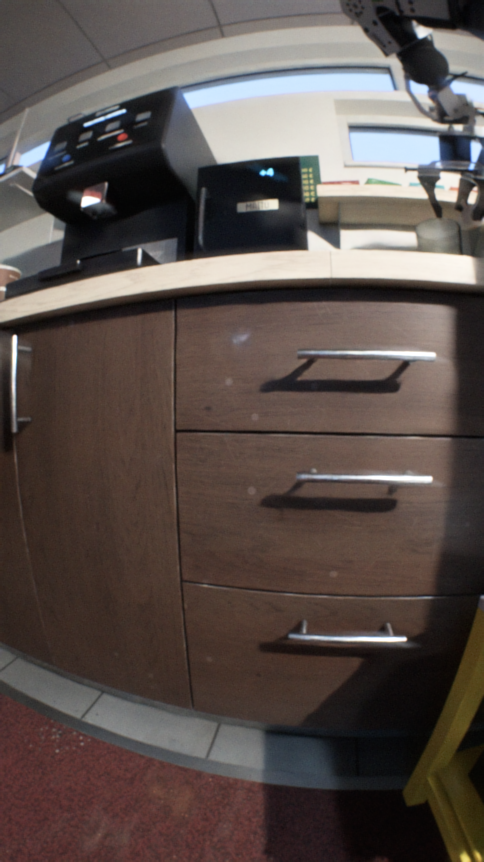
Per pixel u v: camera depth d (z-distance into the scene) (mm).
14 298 542
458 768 312
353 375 427
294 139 931
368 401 426
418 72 275
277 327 442
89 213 582
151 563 517
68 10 613
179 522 499
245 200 580
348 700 470
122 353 494
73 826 300
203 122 988
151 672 546
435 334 398
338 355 388
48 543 564
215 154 995
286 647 483
